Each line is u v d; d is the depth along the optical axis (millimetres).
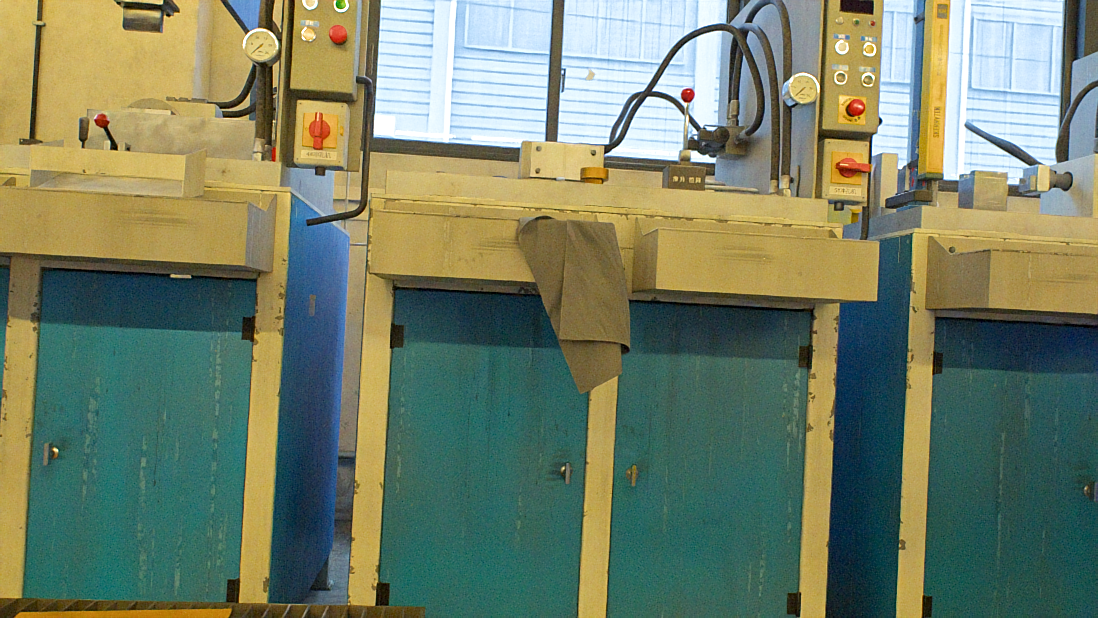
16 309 1645
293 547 1921
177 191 1604
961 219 1846
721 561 1775
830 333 1795
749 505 1782
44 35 3130
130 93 3156
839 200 1888
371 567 1701
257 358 1686
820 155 1901
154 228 1459
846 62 1874
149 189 1601
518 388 1741
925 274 1816
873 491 1924
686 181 1847
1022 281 1602
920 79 1910
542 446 1744
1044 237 1842
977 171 2111
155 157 1552
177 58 3173
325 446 2320
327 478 2390
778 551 1786
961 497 1825
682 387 1773
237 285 1692
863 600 1944
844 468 2073
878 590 1879
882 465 1891
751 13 2218
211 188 1683
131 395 1671
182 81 3174
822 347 1793
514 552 1737
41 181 1573
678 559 1767
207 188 1682
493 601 1731
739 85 2335
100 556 1662
